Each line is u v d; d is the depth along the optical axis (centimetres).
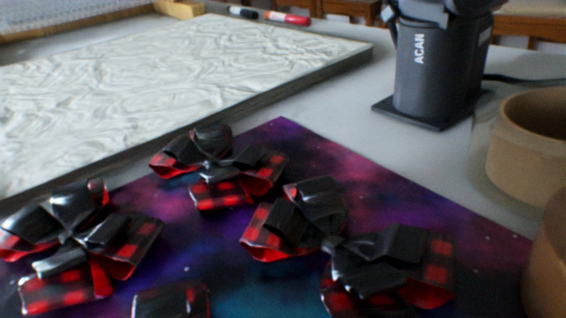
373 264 20.4
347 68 48.8
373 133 34.9
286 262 23.1
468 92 36.3
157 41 66.7
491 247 22.2
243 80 45.1
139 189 32.1
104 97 46.0
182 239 26.1
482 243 22.5
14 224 25.6
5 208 31.0
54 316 22.2
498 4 183.7
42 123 41.6
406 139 33.3
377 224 24.8
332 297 18.6
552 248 16.0
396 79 35.8
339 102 41.5
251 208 27.9
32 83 54.5
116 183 33.5
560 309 16.0
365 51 49.5
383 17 34.1
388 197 26.9
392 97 39.2
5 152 36.6
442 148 31.4
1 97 50.8
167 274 23.7
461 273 21.0
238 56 53.4
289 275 22.3
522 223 23.6
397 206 26.0
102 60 60.5
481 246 22.3
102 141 36.0
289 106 42.4
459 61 32.0
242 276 22.7
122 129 37.6
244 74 46.8
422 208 25.6
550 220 17.2
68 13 206.9
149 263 24.7
